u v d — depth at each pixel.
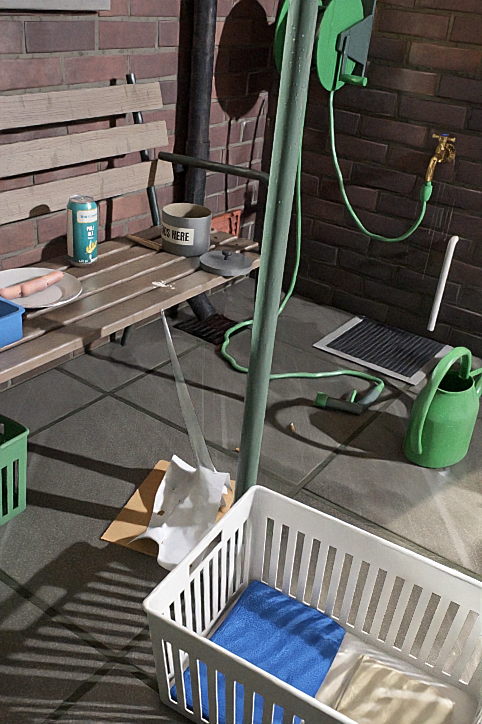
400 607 1.269
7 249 1.789
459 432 1.787
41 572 1.406
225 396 2.033
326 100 2.377
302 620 1.318
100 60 1.827
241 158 2.485
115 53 1.862
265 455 1.806
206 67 2.042
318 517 1.297
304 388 2.114
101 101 1.738
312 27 1.040
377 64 2.241
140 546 1.485
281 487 1.703
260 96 2.453
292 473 1.753
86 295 1.517
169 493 1.628
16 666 1.224
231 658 1.012
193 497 1.560
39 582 1.384
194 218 1.710
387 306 2.516
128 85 1.803
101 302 1.482
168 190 2.222
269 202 1.166
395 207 2.369
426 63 2.156
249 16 2.254
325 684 1.242
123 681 1.216
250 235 2.715
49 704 1.170
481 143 2.148
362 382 2.177
